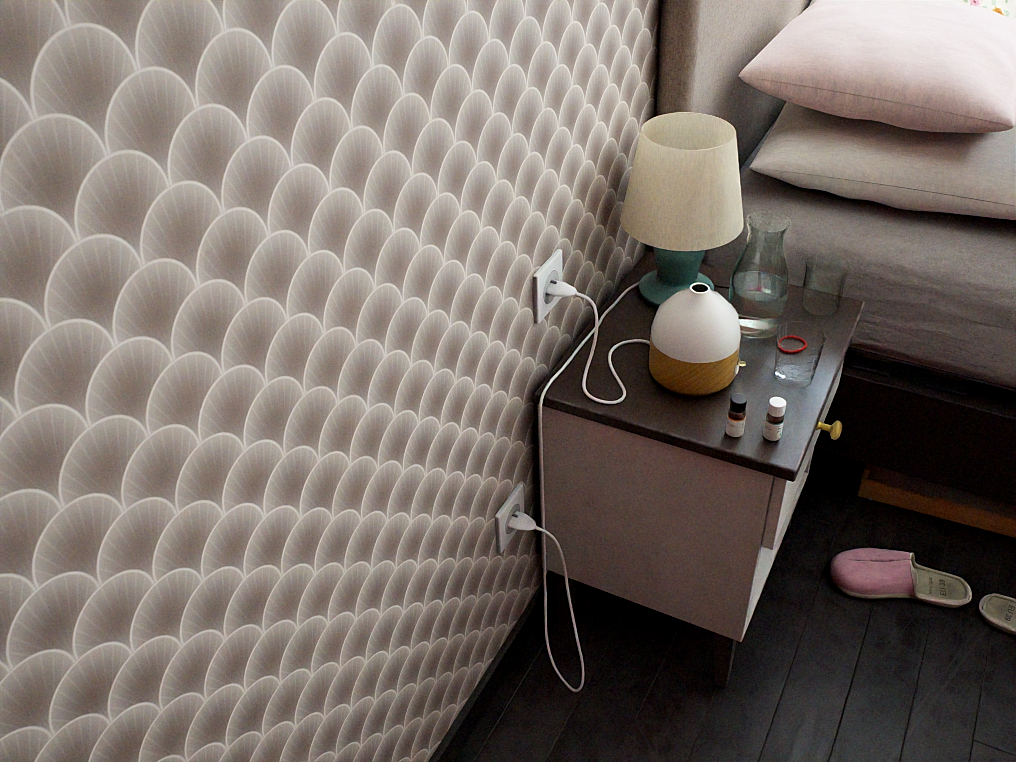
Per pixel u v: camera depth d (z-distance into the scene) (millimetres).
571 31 1237
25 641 678
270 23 738
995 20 1670
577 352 1491
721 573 1461
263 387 855
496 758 1549
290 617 998
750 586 1447
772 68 1653
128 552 753
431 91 974
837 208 1760
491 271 1214
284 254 832
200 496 815
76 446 676
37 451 645
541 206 1300
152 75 649
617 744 1560
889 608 1755
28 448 638
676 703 1617
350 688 1167
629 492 1455
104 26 603
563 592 1702
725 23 1623
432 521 1253
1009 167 1600
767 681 1643
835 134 1710
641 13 1445
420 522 1222
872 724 1568
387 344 1030
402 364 1071
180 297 731
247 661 947
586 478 1483
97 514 712
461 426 1256
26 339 614
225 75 711
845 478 2031
